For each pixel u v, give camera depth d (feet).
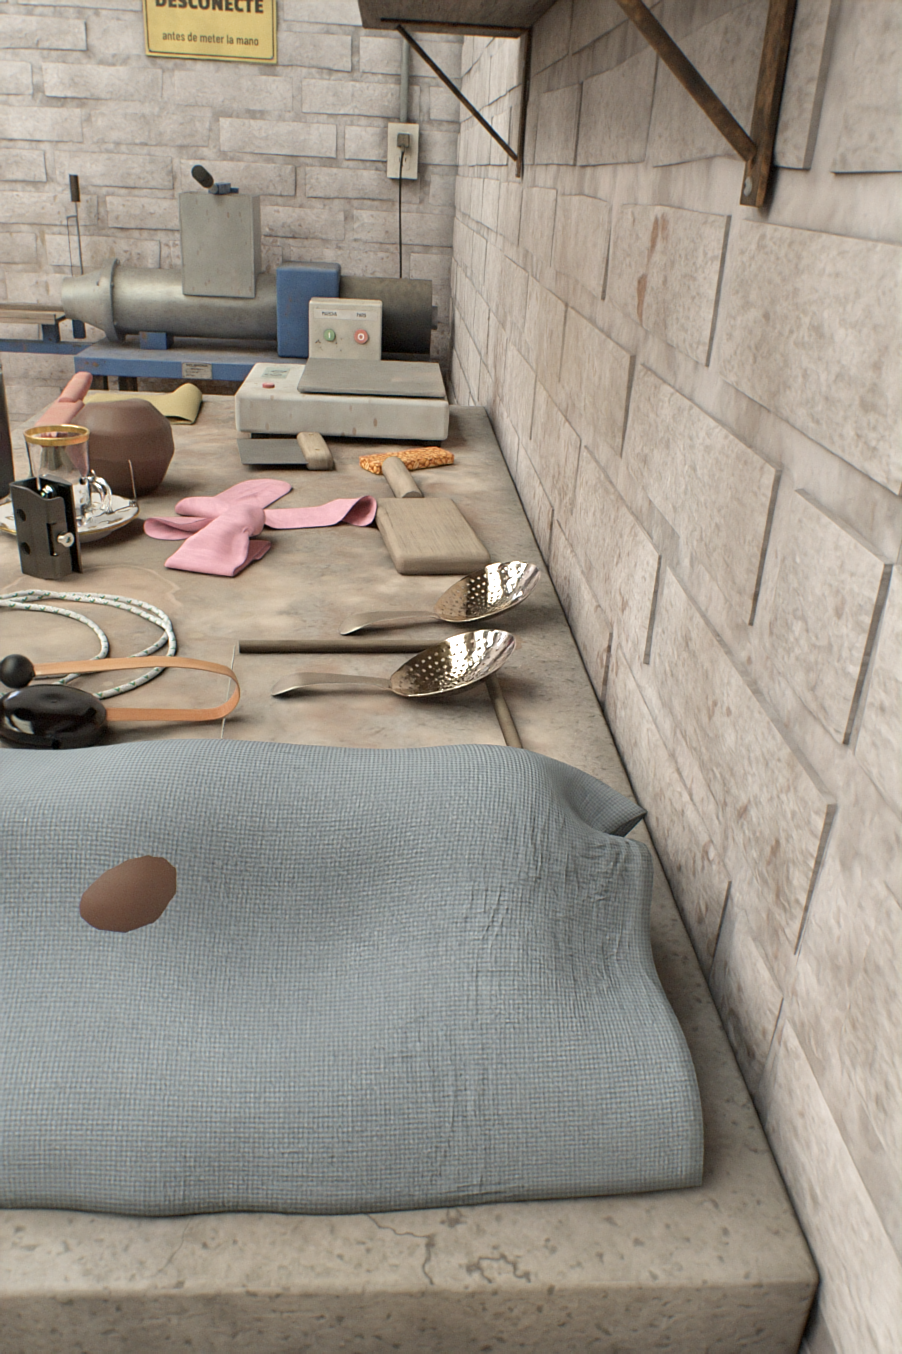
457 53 8.297
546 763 1.530
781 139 1.472
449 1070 1.308
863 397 1.203
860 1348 1.156
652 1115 1.304
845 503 1.276
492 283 5.507
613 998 1.381
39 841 1.366
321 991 1.362
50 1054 1.287
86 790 1.391
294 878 1.402
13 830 1.366
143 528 3.553
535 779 1.469
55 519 2.983
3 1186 1.252
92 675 2.550
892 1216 1.104
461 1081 1.304
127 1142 1.254
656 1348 1.280
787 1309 1.262
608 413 2.570
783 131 1.465
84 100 8.302
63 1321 1.200
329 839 1.402
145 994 1.336
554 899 1.401
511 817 1.412
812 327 1.350
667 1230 1.287
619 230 2.494
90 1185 1.255
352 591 3.134
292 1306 1.210
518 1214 1.296
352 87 8.359
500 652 2.568
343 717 2.426
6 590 3.002
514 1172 1.300
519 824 1.411
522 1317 1.241
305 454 4.319
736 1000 1.567
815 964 1.317
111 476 3.752
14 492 3.005
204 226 7.807
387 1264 1.228
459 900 1.379
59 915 1.364
